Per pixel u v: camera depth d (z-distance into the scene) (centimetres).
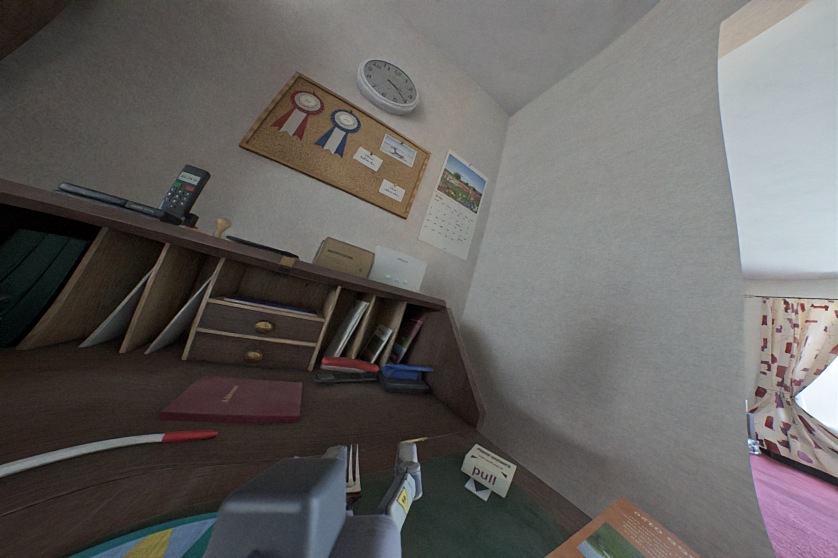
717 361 30.9
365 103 69.7
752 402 192.6
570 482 41.6
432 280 87.0
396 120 76.9
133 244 31.4
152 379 23.8
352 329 49.7
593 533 16.0
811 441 160.4
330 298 51.0
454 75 94.5
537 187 84.3
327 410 30.2
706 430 29.1
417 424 32.1
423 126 84.0
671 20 54.9
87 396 18.0
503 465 22.4
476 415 35.5
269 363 39.1
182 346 36.3
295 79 55.1
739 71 70.4
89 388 18.9
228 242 31.3
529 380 60.7
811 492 131.6
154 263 38.6
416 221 82.5
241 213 51.9
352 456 21.8
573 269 61.3
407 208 78.5
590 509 36.5
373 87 66.6
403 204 78.1
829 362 167.8
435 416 36.1
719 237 35.1
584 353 51.2
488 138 107.8
